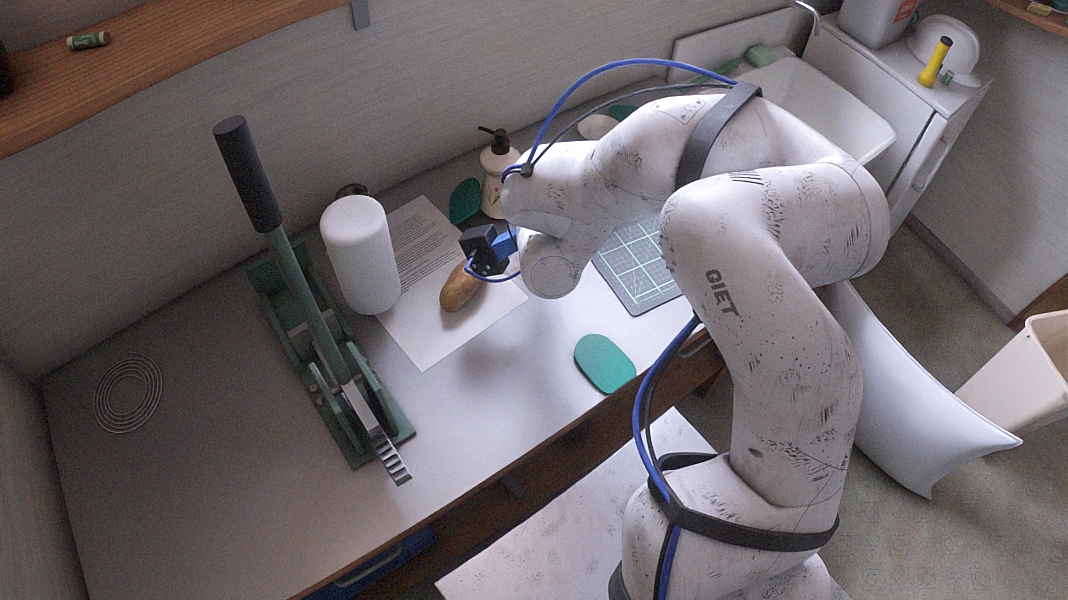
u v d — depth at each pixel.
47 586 0.576
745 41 1.425
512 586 0.656
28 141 0.424
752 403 0.325
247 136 0.435
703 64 1.385
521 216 0.656
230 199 0.856
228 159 0.436
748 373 0.314
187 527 0.687
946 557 1.408
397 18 0.819
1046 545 1.421
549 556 0.680
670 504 0.324
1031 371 1.328
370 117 0.928
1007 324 1.934
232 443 0.767
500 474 0.790
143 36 0.505
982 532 1.448
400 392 0.833
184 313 0.887
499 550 0.682
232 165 0.440
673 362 1.542
